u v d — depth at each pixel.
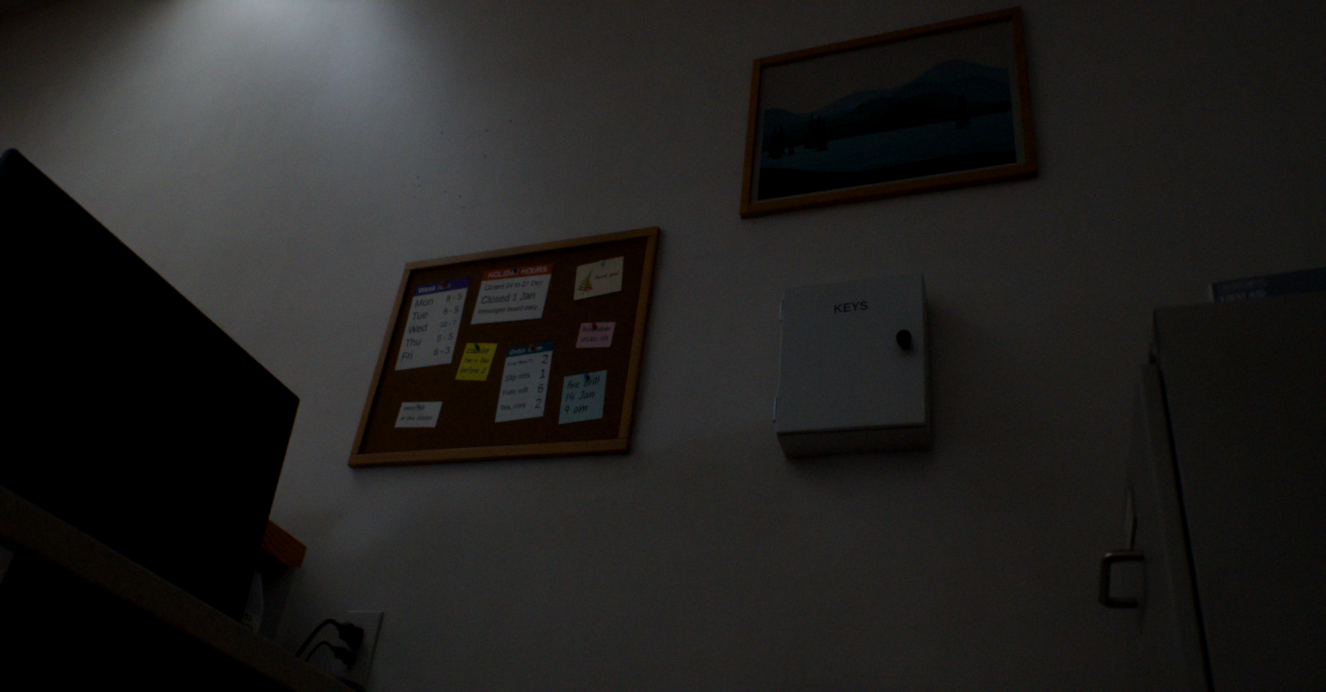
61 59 3.332
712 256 1.845
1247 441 0.768
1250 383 0.789
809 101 1.950
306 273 2.260
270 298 2.262
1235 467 0.761
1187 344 0.824
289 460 1.976
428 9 2.645
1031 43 1.825
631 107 2.141
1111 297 1.512
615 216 1.990
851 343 1.549
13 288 1.127
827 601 1.433
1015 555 1.369
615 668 1.500
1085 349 1.485
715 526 1.560
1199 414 0.792
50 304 1.168
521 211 2.100
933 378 1.553
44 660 1.058
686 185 1.962
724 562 1.523
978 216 1.675
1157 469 0.784
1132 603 0.968
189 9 3.172
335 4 2.843
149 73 3.048
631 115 2.128
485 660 1.587
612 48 2.270
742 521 1.548
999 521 1.401
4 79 3.416
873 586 1.420
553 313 1.906
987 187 1.698
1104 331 1.488
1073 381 1.466
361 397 1.992
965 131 1.771
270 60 2.816
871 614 1.401
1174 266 1.500
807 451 1.550
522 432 1.786
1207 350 0.816
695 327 1.775
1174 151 1.601
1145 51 1.722
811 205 1.806
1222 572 0.728
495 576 1.661
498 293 1.987
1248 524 0.738
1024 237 1.622
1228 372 0.800
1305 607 0.698
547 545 1.655
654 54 2.204
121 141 2.894
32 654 1.043
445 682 1.593
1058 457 1.417
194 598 0.893
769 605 1.462
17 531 0.741
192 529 1.318
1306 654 0.683
